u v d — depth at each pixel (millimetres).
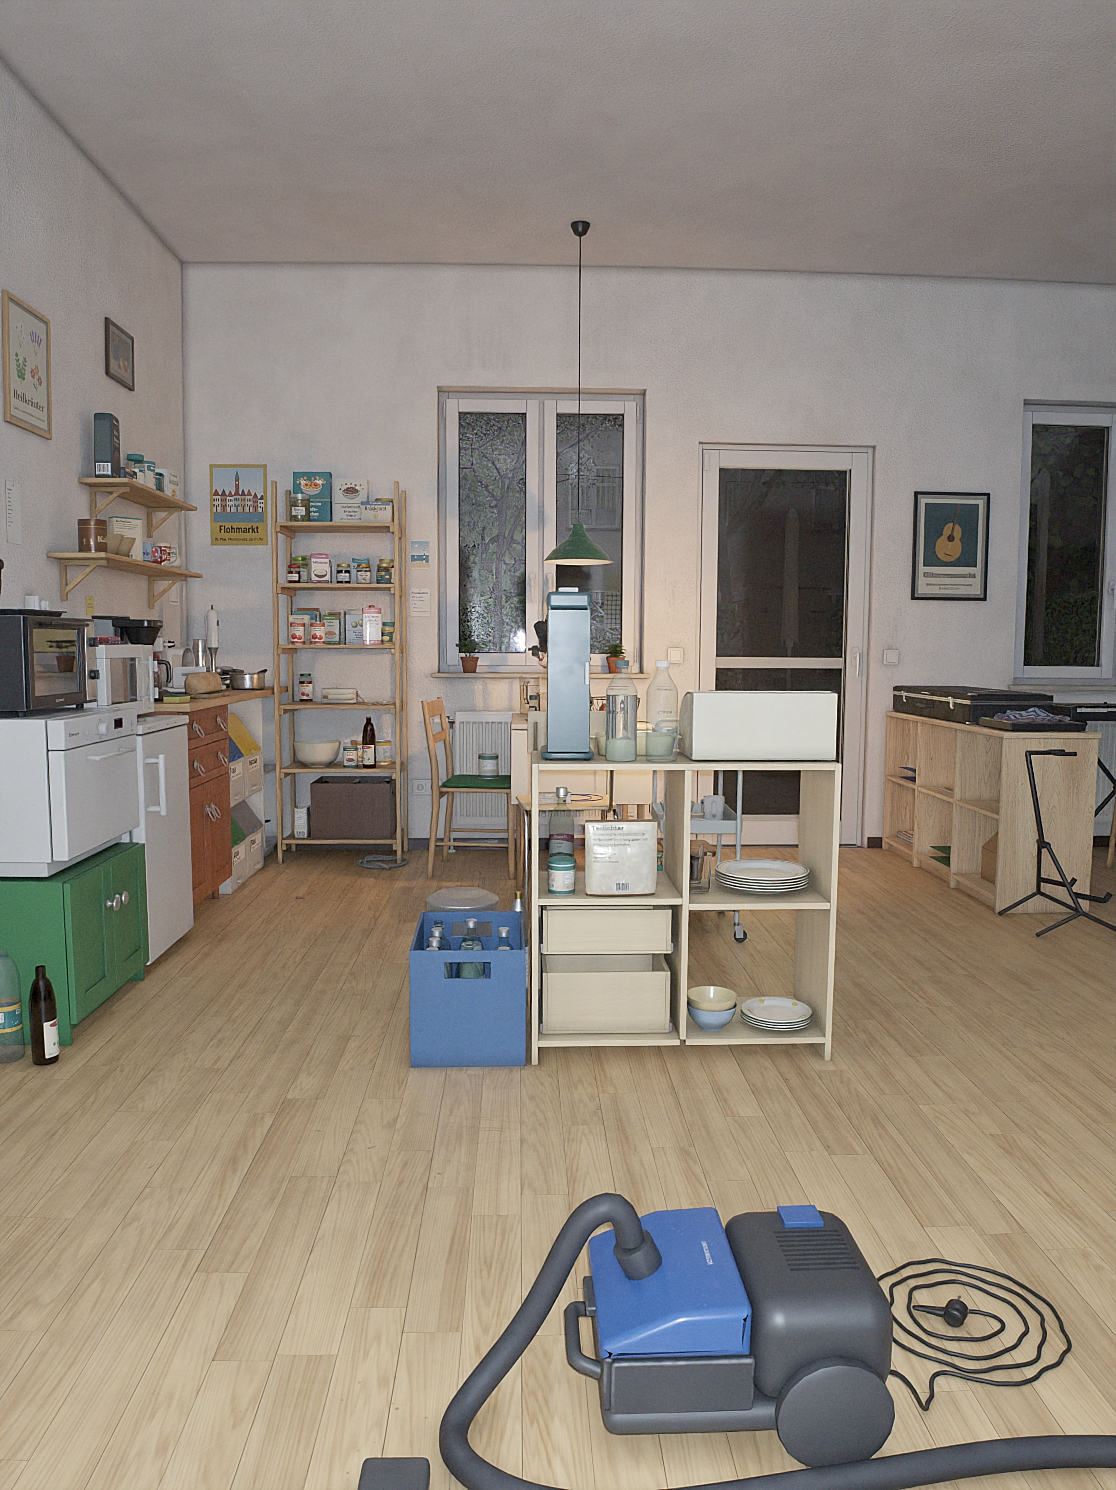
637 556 5623
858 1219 1974
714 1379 1361
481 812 5507
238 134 3902
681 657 5545
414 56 3376
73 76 3455
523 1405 1475
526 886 4181
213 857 4231
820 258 5179
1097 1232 1912
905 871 5092
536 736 4088
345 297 5309
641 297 5363
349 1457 1370
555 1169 2171
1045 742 4217
